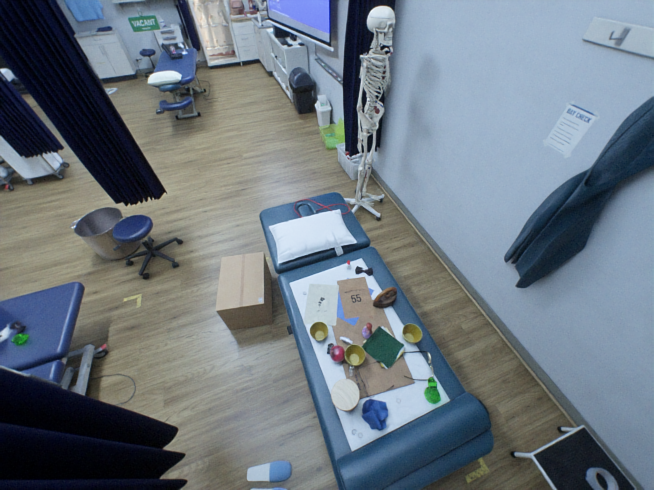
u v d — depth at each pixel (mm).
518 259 1769
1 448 641
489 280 2147
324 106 4233
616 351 1429
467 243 2266
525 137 1569
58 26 1727
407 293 2440
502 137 1704
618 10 1082
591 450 1523
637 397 1396
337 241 1825
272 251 1873
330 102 4337
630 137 1094
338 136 4310
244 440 1769
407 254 2729
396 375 1324
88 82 1930
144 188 2595
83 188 3604
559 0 1249
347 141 3116
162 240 2949
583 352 1597
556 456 1510
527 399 1875
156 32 5774
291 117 4793
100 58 5812
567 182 1374
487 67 1669
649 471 1439
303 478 1639
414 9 2102
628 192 1207
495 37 1572
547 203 1512
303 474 1651
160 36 5839
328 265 1778
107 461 957
